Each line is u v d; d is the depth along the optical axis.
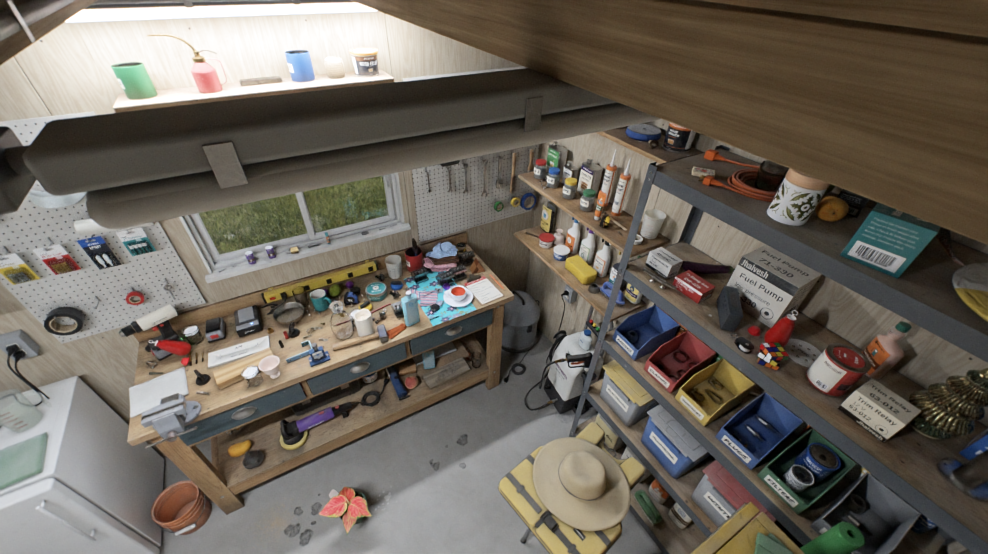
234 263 1.995
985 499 0.966
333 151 0.391
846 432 1.100
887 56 0.230
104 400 2.026
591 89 0.433
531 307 2.881
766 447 1.513
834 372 1.147
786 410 1.510
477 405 2.738
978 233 0.220
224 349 1.896
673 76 0.348
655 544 2.121
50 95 1.334
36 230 1.495
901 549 1.263
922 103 0.224
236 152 0.338
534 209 2.818
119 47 1.353
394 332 2.020
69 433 1.654
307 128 0.356
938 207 0.231
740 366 1.311
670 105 0.358
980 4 0.552
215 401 1.695
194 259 1.862
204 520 2.123
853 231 1.094
